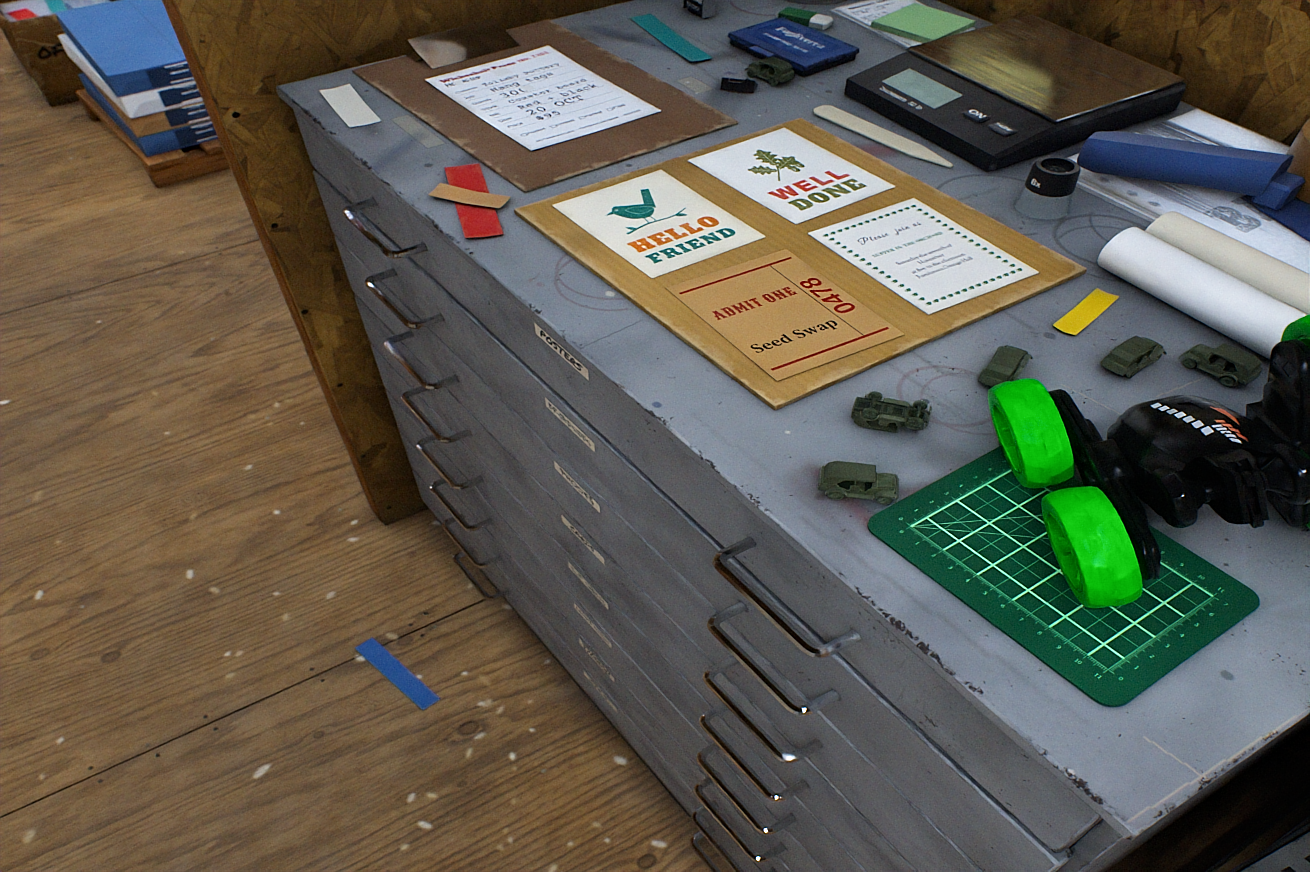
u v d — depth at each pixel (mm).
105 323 2133
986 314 791
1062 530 567
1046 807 576
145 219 2403
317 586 1659
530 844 1361
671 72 1086
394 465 1642
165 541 1725
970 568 621
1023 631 590
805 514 655
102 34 2423
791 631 654
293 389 1989
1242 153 859
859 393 735
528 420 981
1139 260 794
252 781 1425
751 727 814
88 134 2683
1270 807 1394
